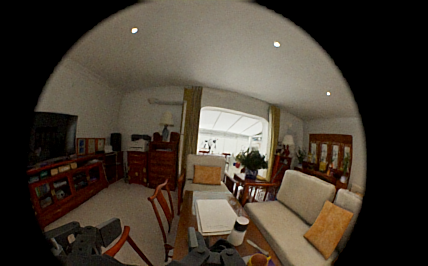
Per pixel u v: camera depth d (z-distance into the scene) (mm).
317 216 431
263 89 1683
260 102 2309
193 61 1242
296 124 2474
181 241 470
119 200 1504
